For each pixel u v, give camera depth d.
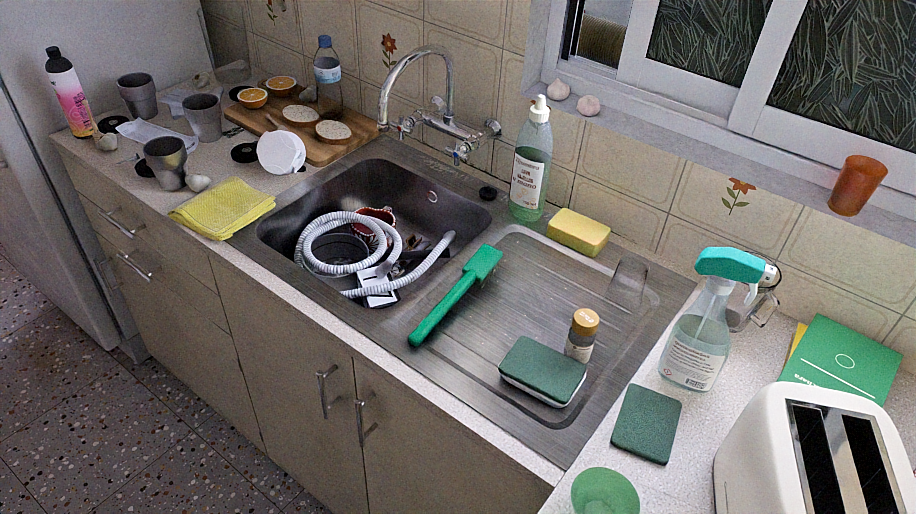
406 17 1.333
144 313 1.781
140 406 1.970
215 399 1.784
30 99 1.433
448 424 0.969
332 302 1.107
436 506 1.183
